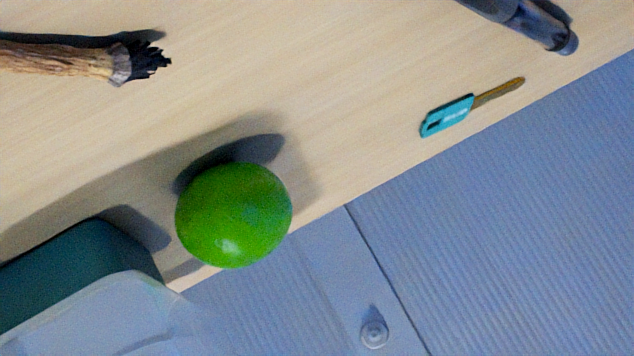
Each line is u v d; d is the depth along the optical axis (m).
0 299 0.349
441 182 0.630
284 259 0.623
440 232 0.620
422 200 0.628
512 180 0.627
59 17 0.246
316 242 0.624
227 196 0.348
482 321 0.600
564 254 0.609
